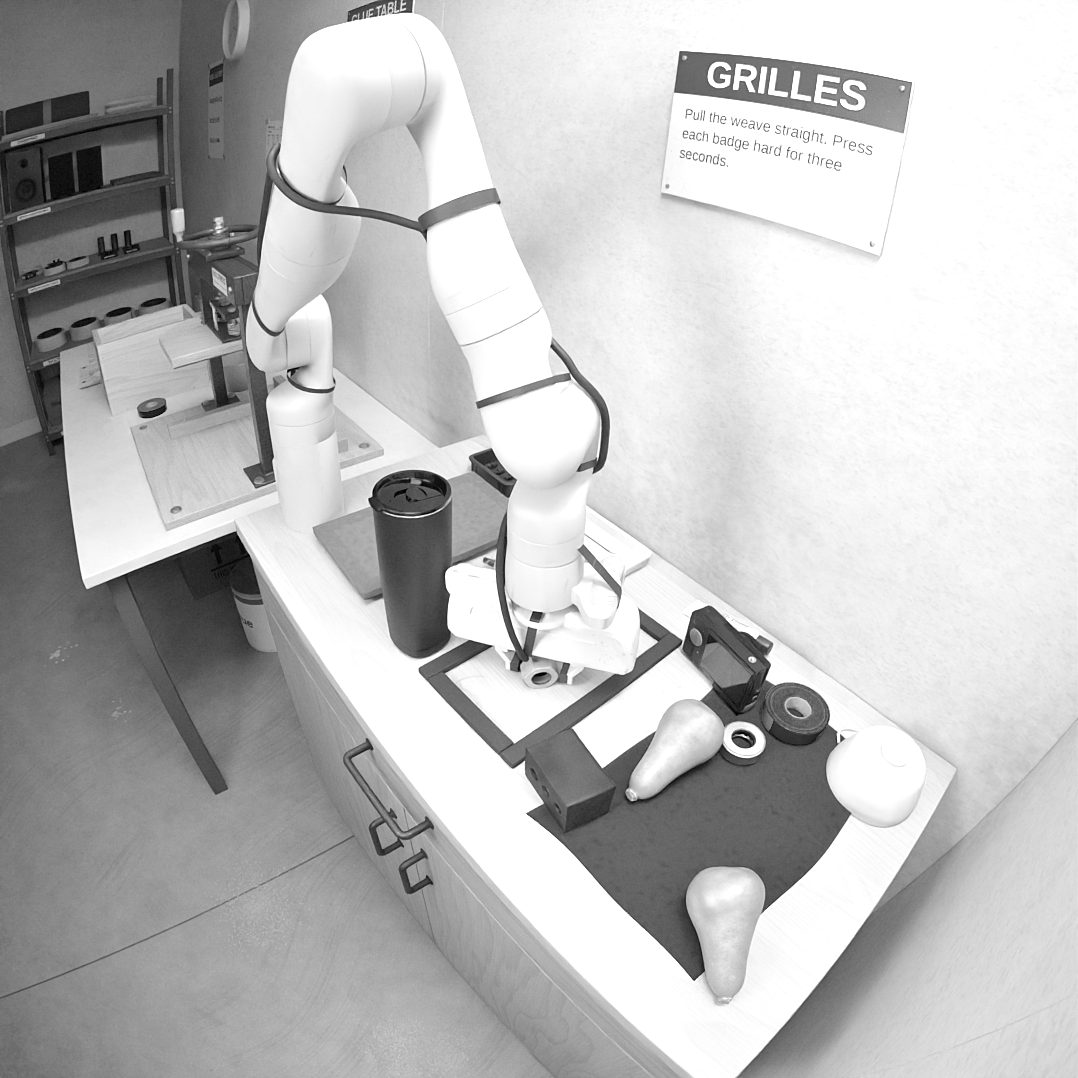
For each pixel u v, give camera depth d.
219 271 0.924
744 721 0.658
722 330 0.687
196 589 1.873
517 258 0.434
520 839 0.527
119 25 1.896
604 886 0.493
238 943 1.048
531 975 0.592
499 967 0.700
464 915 0.707
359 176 1.189
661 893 0.489
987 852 0.479
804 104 0.495
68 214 2.290
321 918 1.143
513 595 0.584
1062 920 0.234
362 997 1.008
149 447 1.167
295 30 1.216
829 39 0.445
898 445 0.568
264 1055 0.849
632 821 0.550
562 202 0.798
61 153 2.087
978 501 0.515
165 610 1.835
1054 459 0.441
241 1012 0.917
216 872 1.178
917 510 0.572
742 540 0.769
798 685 0.680
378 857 1.091
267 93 1.454
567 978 0.495
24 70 1.687
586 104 0.700
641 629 0.767
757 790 0.583
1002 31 0.319
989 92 0.359
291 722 1.573
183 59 2.165
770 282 0.616
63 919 0.952
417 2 0.851
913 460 0.560
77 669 1.566
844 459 0.623
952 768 0.601
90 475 1.095
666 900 0.483
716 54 0.537
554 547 0.537
